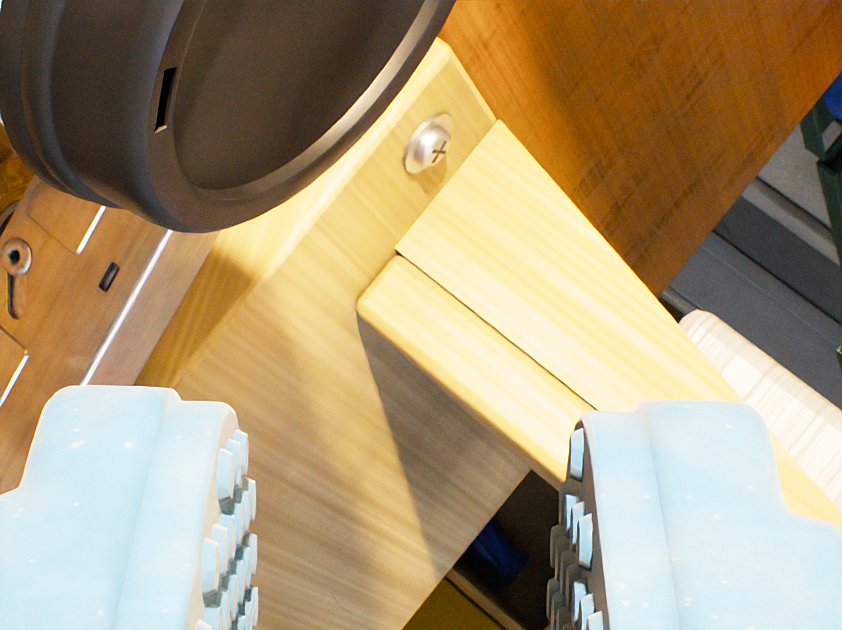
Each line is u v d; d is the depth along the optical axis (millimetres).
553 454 465
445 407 583
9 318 365
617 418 116
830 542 104
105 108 197
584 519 109
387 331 484
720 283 3141
